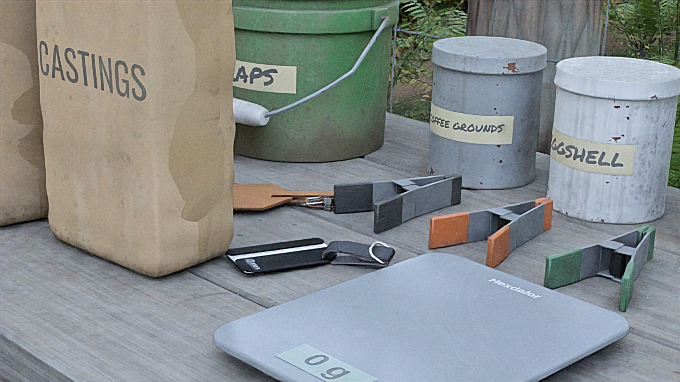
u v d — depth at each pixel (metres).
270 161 1.100
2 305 0.760
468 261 0.810
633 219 0.951
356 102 1.097
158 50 0.750
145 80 0.755
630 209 0.947
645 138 0.931
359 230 0.925
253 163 1.092
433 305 0.733
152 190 0.777
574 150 0.949
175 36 0.759
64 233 0.858
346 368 0.644
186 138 0.786
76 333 0.722
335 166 1.091
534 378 0.644
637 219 0.952
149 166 0.774
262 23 1.052
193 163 0.796
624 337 0.740
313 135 1.089
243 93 1.091
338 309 0.723
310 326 0.697
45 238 0.882
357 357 0.659
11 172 0.883
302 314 0.714
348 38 1.069
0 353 0.730
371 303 0.734
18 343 0.711
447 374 0.641
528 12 1.959
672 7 6.041
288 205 0.982
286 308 0.722
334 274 0.829
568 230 0.935
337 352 0.664
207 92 0.792
